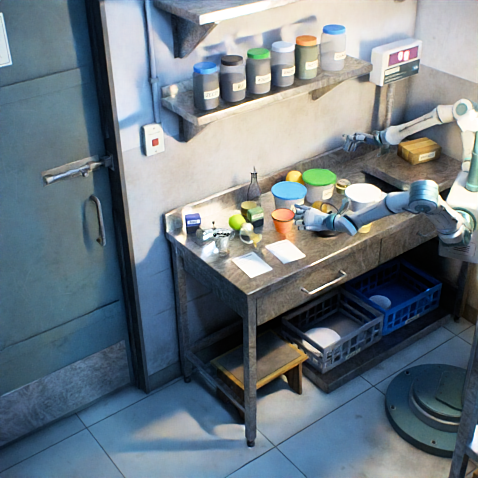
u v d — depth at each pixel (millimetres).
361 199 3018
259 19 2885
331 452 3129
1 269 2762
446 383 3242
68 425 3285
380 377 3504
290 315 3566
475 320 3797
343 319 3754
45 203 2753
